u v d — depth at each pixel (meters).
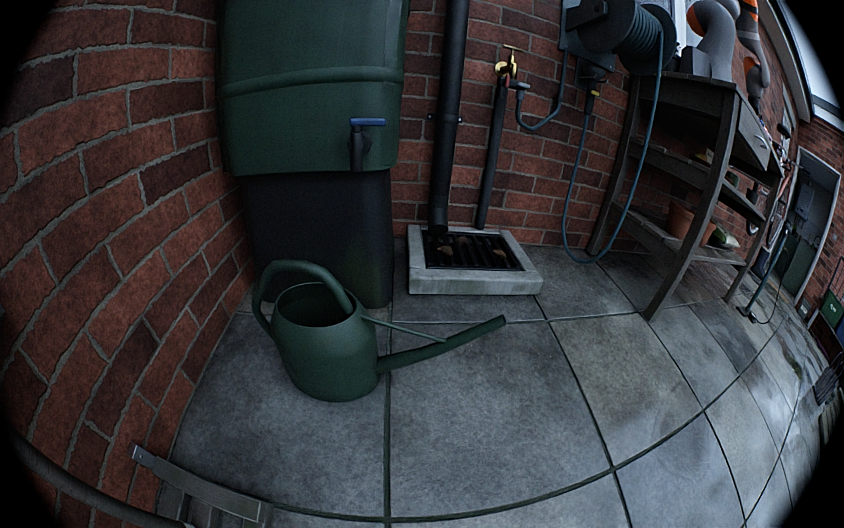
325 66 0.359
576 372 0.532
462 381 0.518
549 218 1.004
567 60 0.643
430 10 0.564
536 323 0.674
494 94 0.732
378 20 0.321
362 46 0.345
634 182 0.597
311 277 0.625
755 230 0.725
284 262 0.355
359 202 0.538
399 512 0.287
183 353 0.379
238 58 0.317
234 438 0.337
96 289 0.173
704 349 0.537
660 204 0.968
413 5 0.552
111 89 0.129
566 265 0.947
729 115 0.269
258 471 0.300
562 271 0.908
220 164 0.498
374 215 0.563
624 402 0.442
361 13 0.308
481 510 0.294
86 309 0.148
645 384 0.474
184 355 0.381
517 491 0.315
